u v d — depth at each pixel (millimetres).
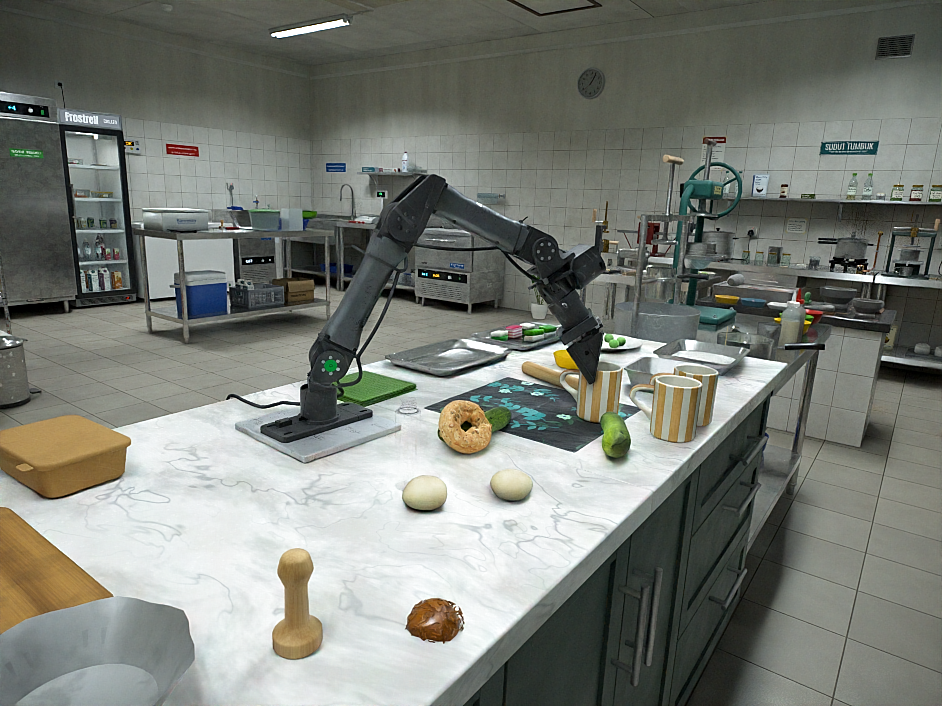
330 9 6062
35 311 6180
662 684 1267
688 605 1337
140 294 6927
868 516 2628
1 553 660
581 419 1180
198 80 7574
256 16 6402
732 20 5520
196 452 966
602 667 939
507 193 7195
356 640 571
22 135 5558
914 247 5011
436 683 524
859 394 3360
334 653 554
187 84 7476
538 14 5923
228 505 807
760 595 2059
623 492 887
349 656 551
